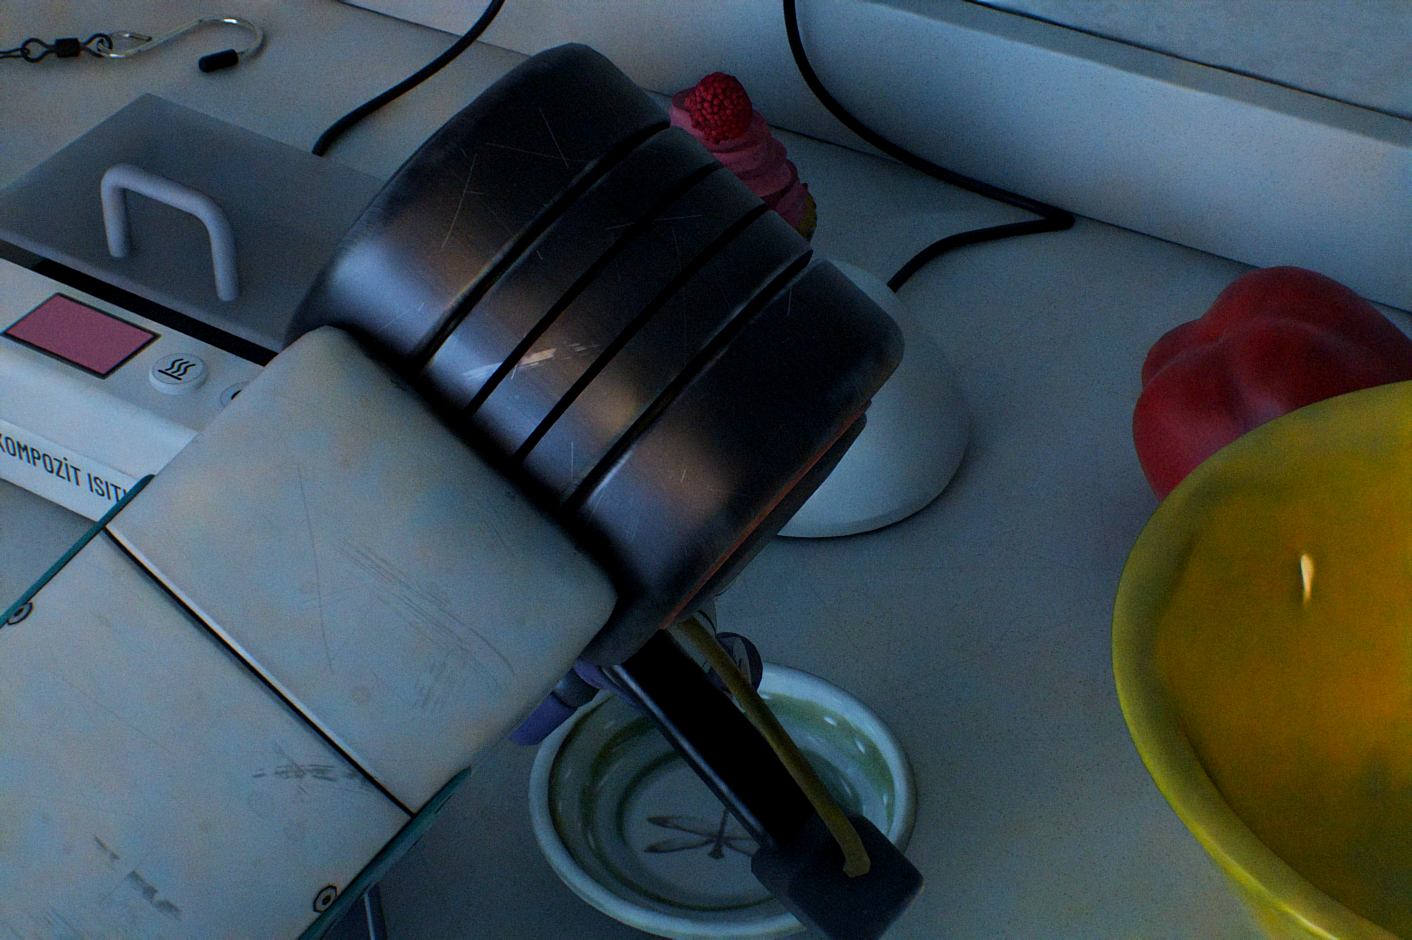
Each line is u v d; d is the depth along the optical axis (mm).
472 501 388
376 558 379
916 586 790
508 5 999
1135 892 701
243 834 365
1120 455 837
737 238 404
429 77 985
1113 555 802
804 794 460
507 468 399
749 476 391
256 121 974
